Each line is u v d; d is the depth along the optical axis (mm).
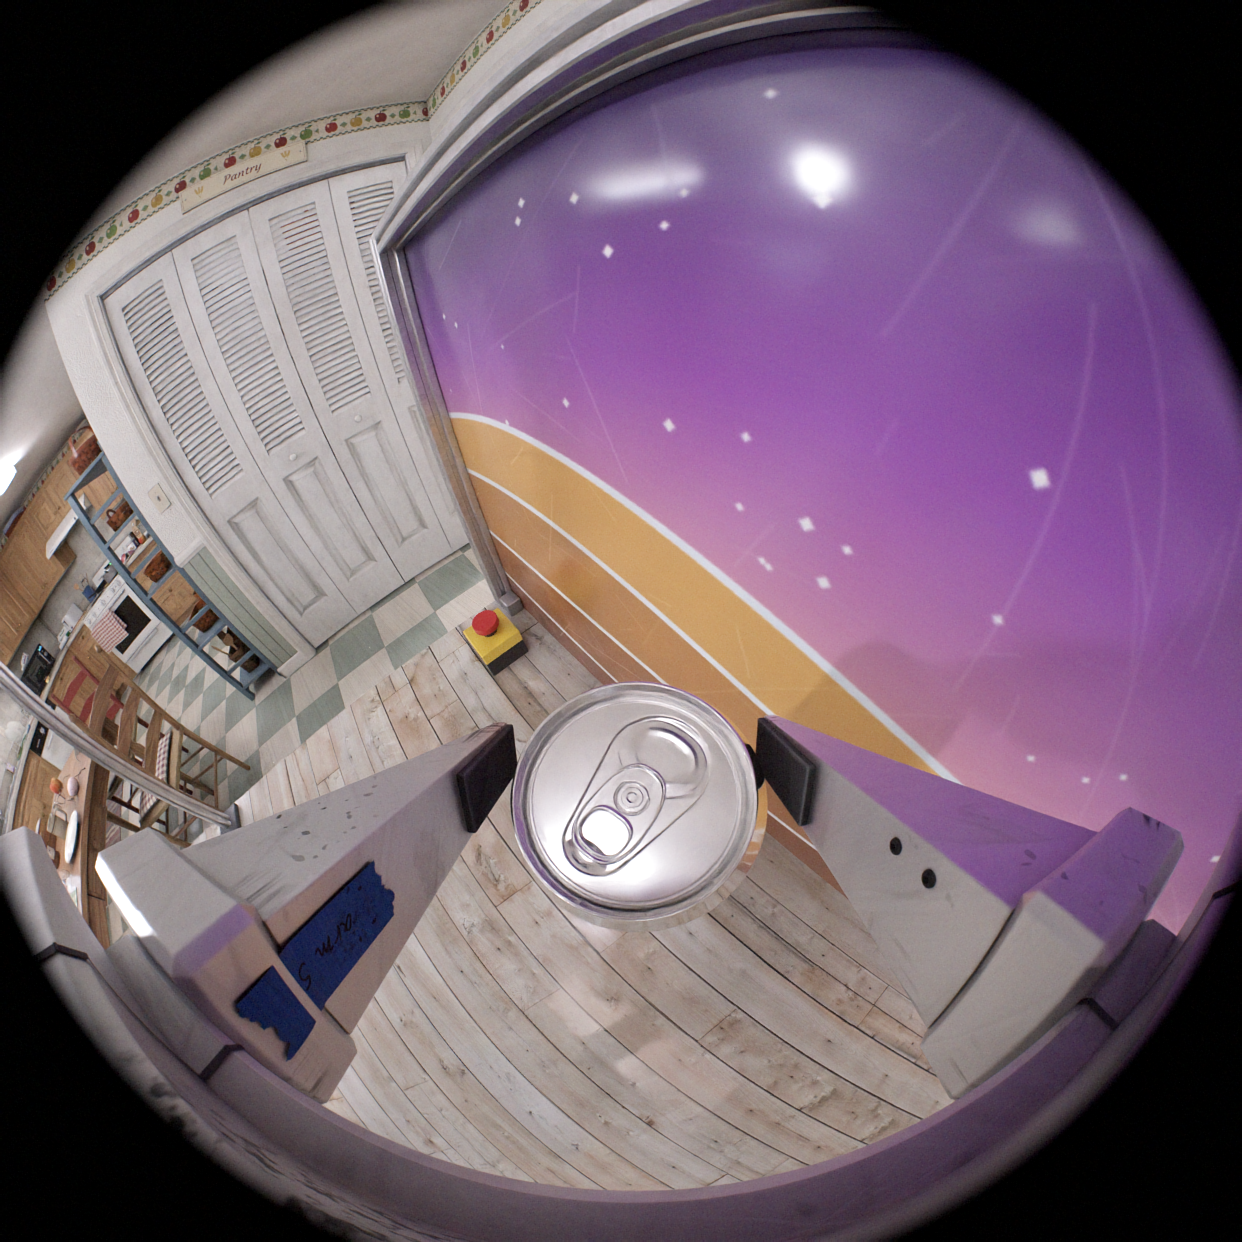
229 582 1049
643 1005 261
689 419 152
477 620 516
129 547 1308
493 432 316
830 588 148
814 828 59
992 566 82
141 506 569
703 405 141
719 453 152
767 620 193
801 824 62
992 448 64
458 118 51
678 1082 191
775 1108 146
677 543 216
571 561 354
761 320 96
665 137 53
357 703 529
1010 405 52
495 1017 249
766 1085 172
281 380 834
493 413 292
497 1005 260
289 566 1272
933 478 86
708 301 104
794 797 66
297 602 1388
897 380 76
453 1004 255
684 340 124
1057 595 63
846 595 142
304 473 1126
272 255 464
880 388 82
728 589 204
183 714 1333
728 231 76
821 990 241
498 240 141
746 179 56
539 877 64
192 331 417
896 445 90
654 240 95
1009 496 66
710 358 122
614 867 68
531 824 76
